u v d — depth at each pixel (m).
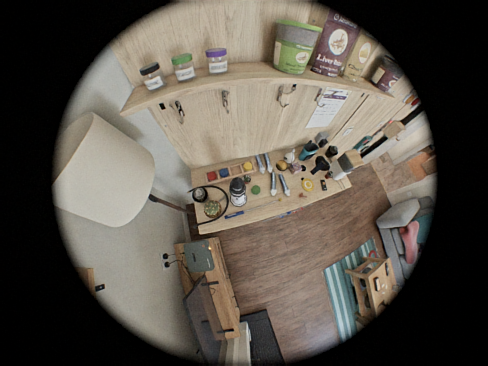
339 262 1.302
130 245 0.533
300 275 1.273
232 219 0.729
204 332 0.441
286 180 0.837
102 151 0.216
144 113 0.400
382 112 0.665
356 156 0.658
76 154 0.152
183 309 0.706
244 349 0.596
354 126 0.801
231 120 0.542
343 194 1.730
